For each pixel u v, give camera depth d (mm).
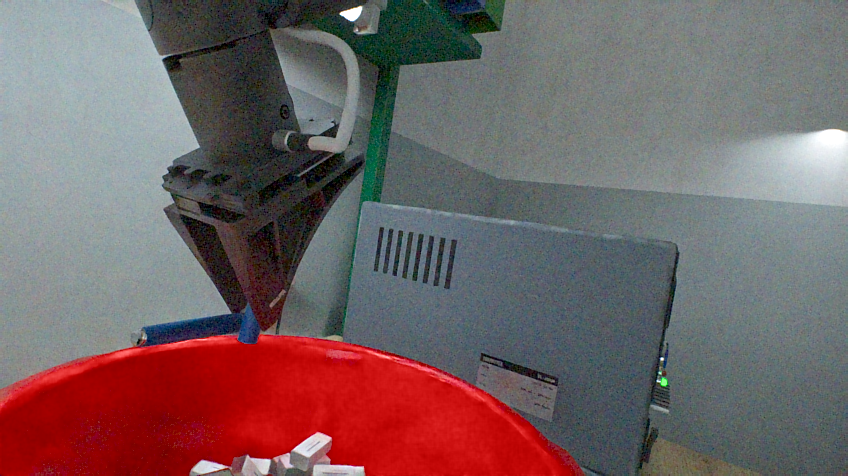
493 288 568
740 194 1323
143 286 627
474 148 1511
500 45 1565
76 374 324
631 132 1497
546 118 1662
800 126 1254
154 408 389
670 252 461
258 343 458
